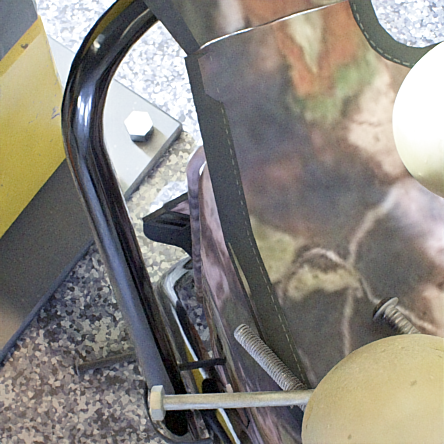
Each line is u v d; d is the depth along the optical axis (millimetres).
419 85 354
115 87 804
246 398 360
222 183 391
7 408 739
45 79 656
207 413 504
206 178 423
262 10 383
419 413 282
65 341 755
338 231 390
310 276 386
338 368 311
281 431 412
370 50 393
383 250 388
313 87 390
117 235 438
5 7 549
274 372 373
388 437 284
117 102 800
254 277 389
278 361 374
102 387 745
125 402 741
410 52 394
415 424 282
